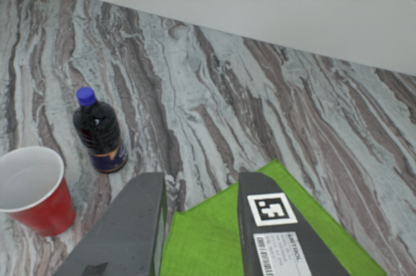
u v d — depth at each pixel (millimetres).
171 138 624
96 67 749
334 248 495
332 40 743
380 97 692
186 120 652
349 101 685
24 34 822
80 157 597
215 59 769
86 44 801
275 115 661
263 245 123
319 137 627
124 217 134
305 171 580
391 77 730
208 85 715
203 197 547
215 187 559
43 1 914
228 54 781
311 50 780
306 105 678
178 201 543
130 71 742
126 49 790
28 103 679
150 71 742
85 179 569
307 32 752
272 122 650
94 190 555
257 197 143
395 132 634
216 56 776
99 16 874
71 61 761
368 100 687
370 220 524
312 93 700
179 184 563
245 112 666
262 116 659
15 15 871
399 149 610
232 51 788
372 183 566
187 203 541
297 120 653
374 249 497
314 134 631
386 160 595
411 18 654
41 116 657
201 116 659
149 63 759
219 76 733
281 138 625
